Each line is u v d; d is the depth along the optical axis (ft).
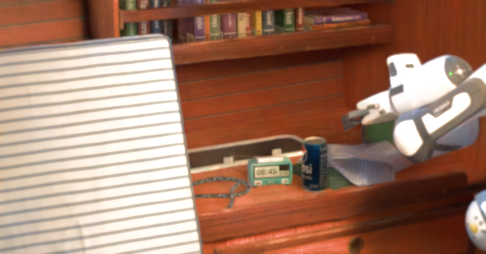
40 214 6.488
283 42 9.076
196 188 8.237
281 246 7.641
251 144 9.309
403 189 7.972
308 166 8.045
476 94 6.007
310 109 10.366
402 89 6.808
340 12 9.634
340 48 10.471
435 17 8.882
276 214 7.563
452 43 8.696
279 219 7.584
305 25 9.444
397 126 6.510
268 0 8.947
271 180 8.229
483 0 8.218
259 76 10.029
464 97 6.073
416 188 8.021
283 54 10.139
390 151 9.008
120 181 6.710
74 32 9.051
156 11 8.561
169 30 8.813
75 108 6.652
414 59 6.997
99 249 6.600
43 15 8.895
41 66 6.612
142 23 8.664
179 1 9.108
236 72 9.897
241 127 9.881
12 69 6.540
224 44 8.854
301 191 8.143
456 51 8.657
